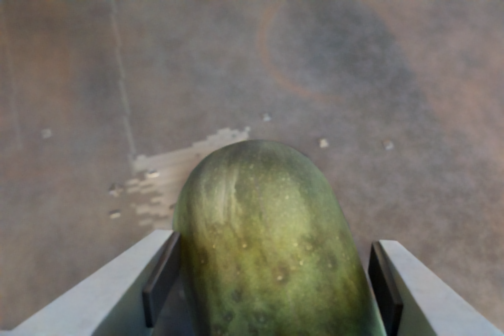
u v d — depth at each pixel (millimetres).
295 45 190
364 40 193
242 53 187
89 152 171
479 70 192
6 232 160
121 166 170
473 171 178
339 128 180
